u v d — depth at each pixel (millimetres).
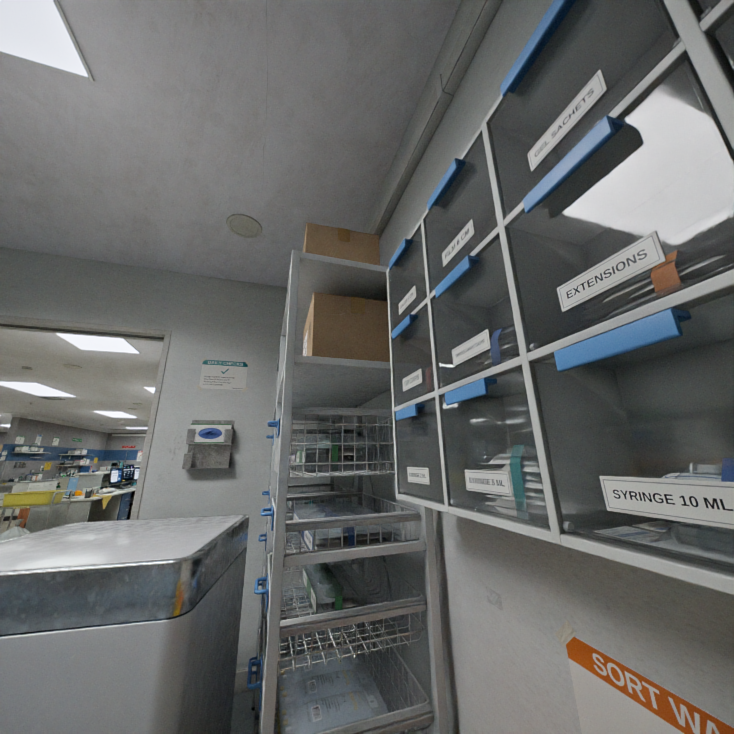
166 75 1152
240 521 1288
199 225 1876
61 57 1093
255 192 1654
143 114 1278
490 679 656
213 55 1098
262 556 1982
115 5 978
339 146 1421
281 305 2507
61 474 9873
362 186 1631
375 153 1457
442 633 831
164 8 985
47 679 696
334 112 1283
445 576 836
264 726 632
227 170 1527
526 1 701
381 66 1137
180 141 1387
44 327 2037
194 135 1362
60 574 751
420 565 967
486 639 675
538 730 543
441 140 1037
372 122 1324
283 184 1610
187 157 1459
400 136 1383
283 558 724
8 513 7703
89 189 1620
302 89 1202
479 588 707
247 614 1876
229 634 1151
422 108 1206
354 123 1326
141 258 2167
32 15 993
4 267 2004
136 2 972
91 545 964
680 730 367
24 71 1137
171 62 1116
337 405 1580
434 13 1007
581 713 474
